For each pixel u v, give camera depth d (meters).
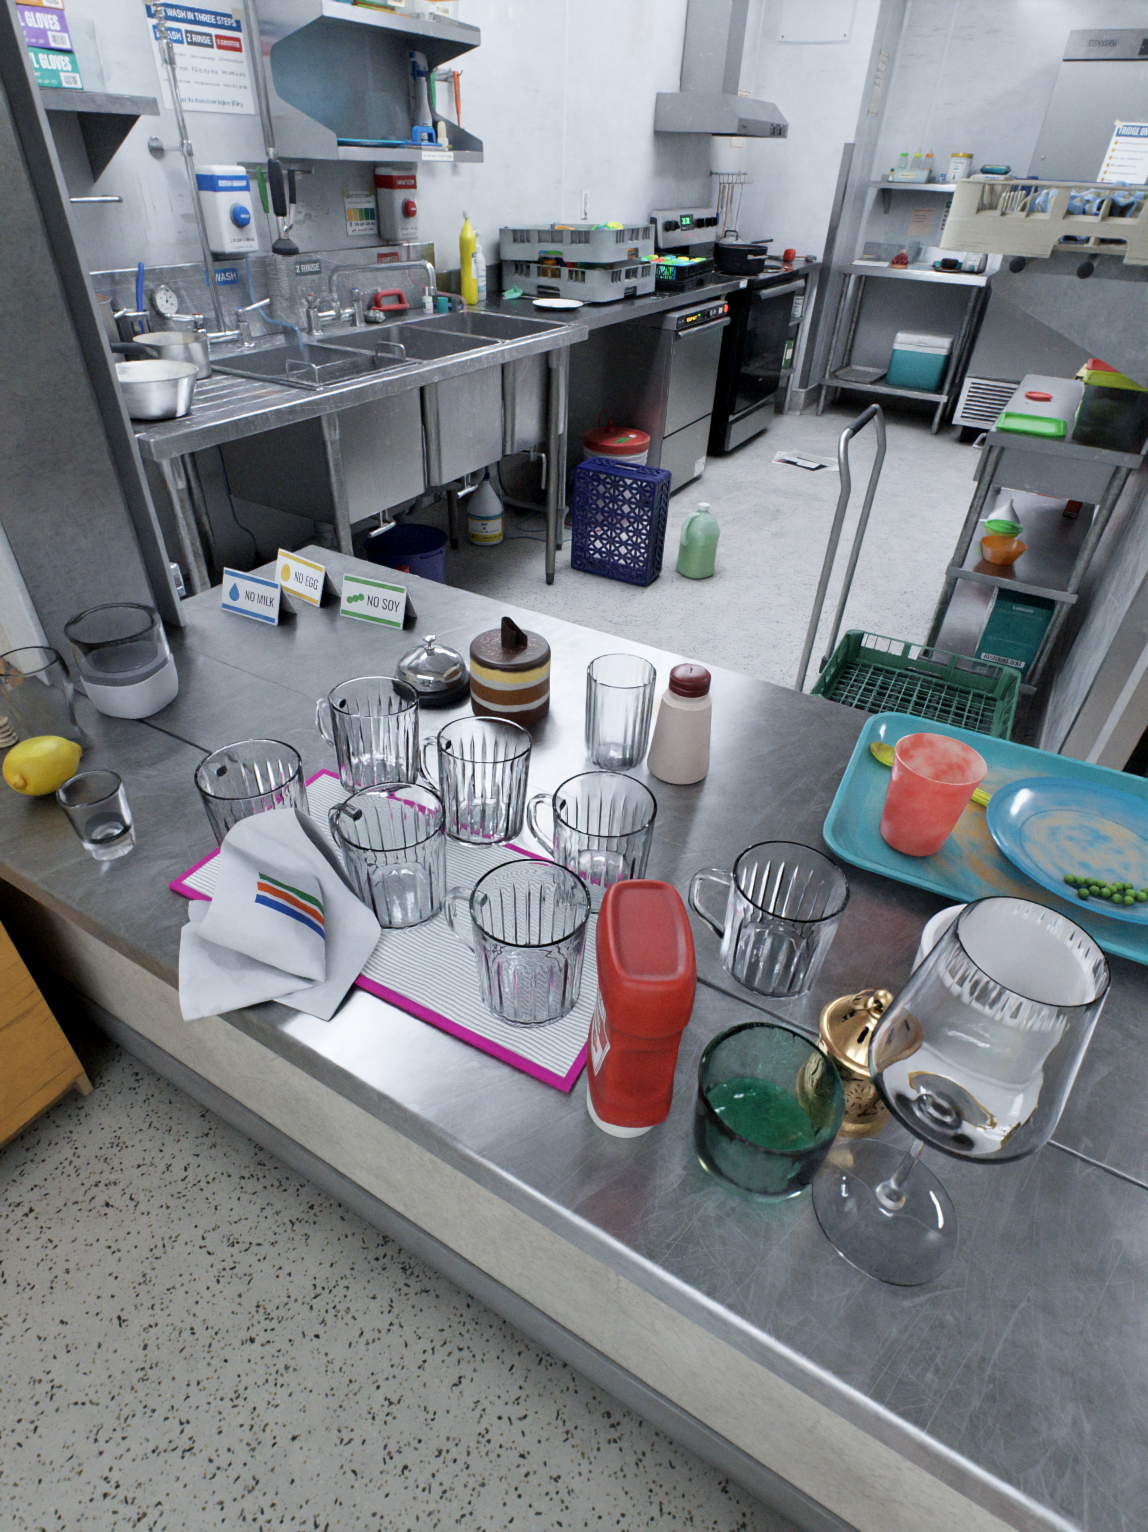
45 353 0.767
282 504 2.312
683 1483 1.078
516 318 2.957
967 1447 0.388
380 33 2.554
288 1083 1.203
